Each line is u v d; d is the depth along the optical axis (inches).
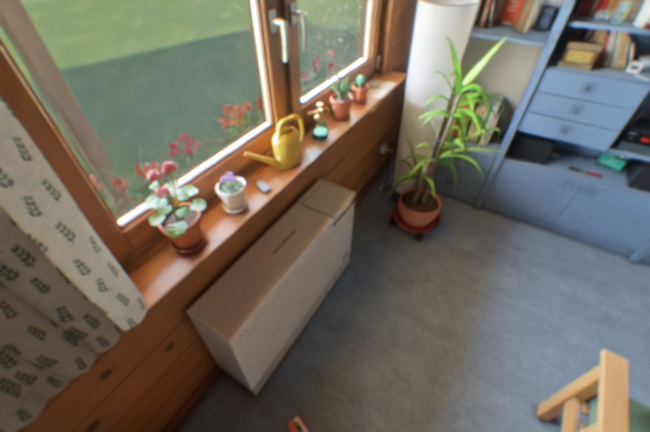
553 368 65.47
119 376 42.90
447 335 70.73
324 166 73.02
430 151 87.00
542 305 75.68
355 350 68.61
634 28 60.30
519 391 62.48
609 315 73.65
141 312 30.93
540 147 81.89
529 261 84.94
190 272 38.52
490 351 68.10
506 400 61.39
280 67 49.46
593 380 46.69
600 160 83.01
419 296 77.81
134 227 37.77
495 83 88.50
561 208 86.08
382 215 98.12
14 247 19.99
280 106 53.00
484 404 60.95
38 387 25.03
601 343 69.03
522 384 63.38
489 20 75.55
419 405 60.96
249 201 47.32
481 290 78.80
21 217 20.07
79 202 31.46
